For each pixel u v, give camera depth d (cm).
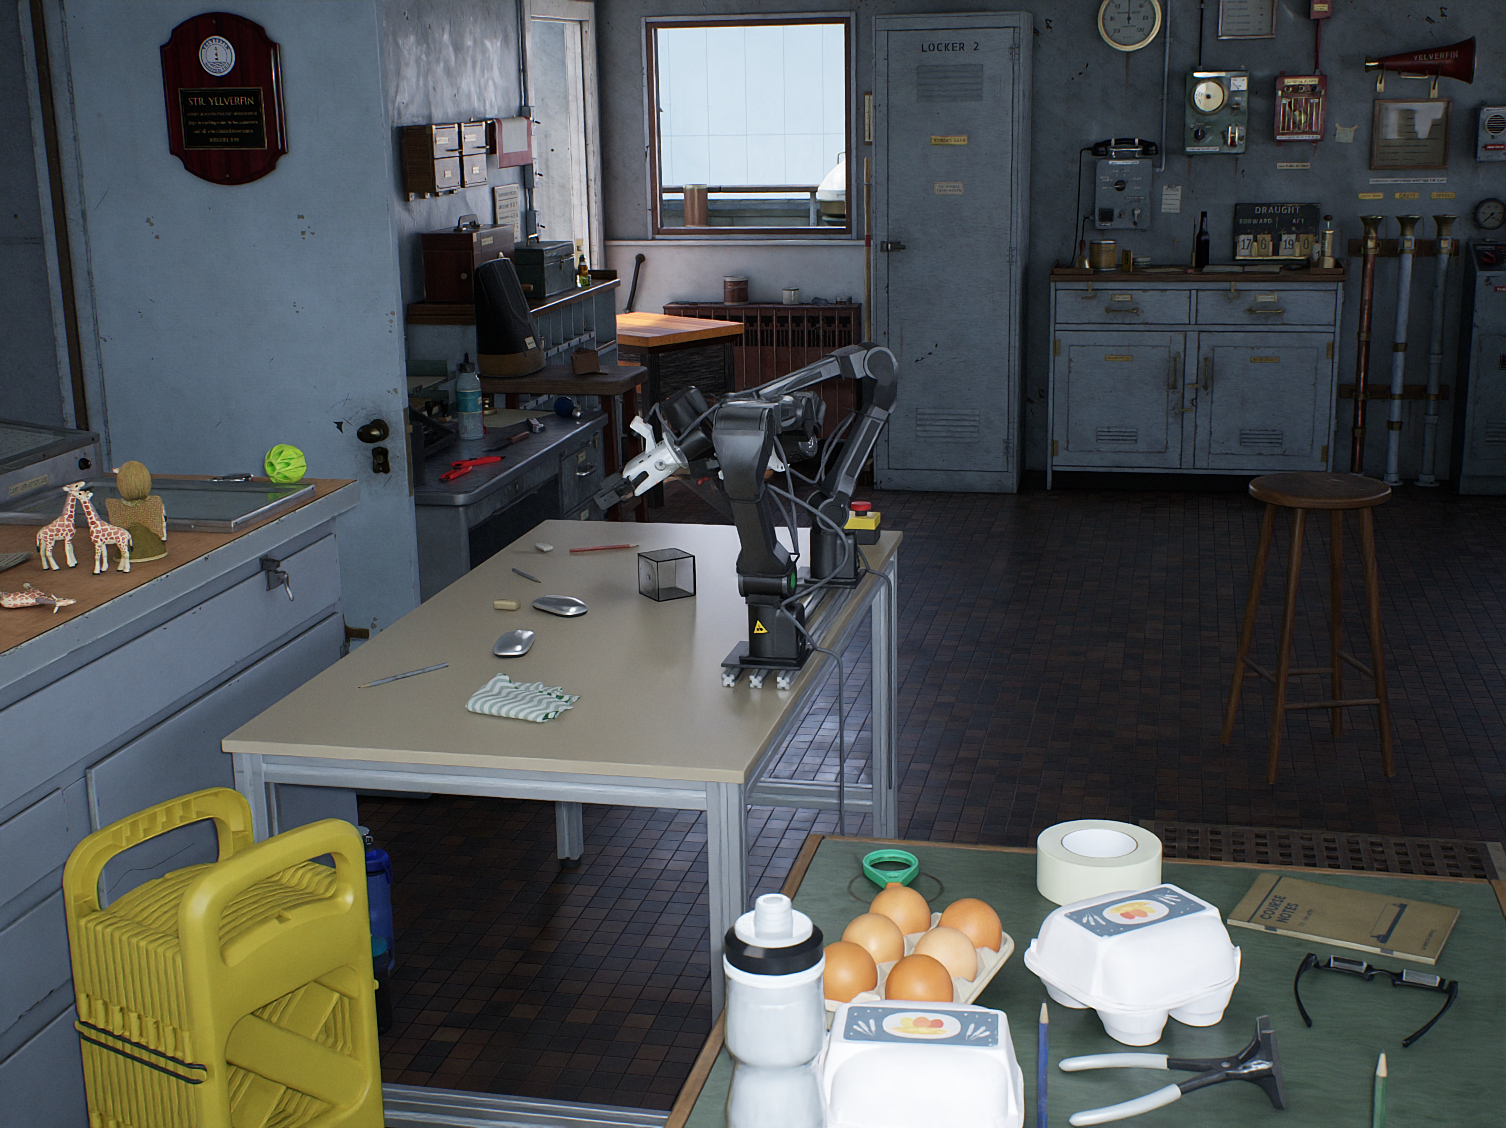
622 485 339.9
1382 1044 171.5
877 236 793.5
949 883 206.9
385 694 300.3
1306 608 626.9
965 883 206.8
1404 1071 166.8
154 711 292.0
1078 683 554.4
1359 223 799.6
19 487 336.7
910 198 786.9
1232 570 676.1
